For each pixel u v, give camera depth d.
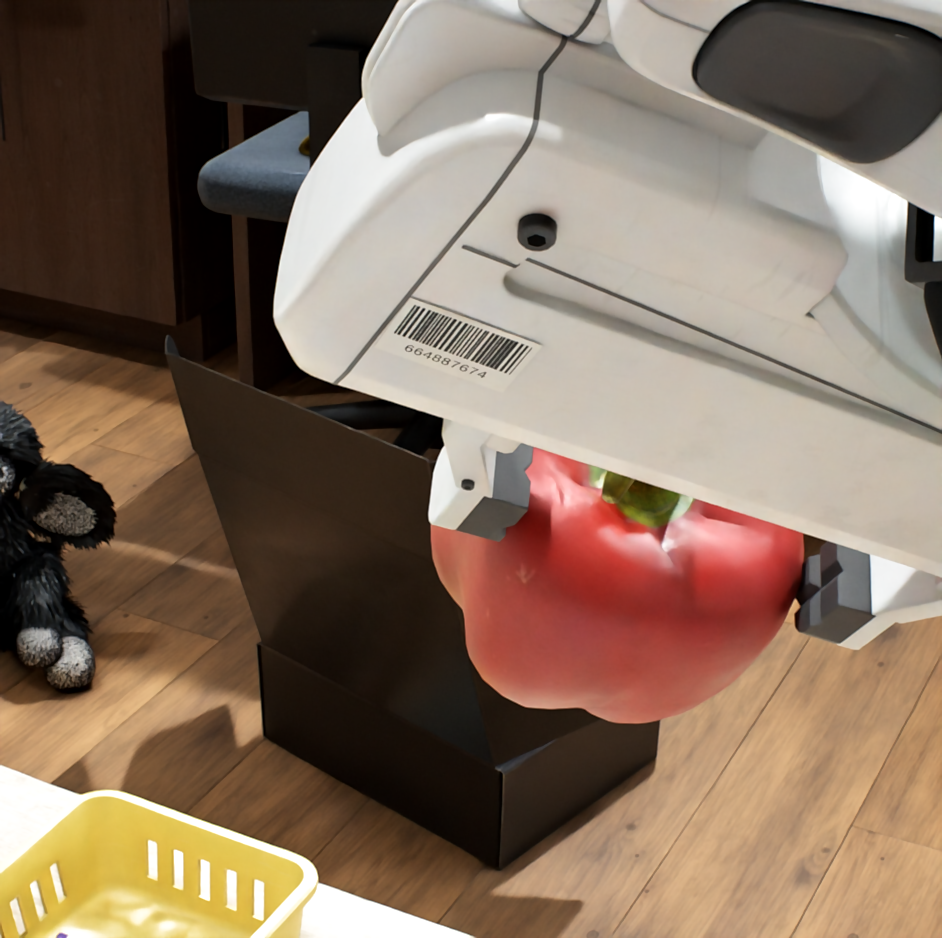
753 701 1.963
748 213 0.277
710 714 1.941
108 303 2.709
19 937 0.774
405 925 0.808
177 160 2.573
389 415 2.323
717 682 0.400
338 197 0.297
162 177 2.569
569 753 1.732
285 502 1.631
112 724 1.915
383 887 1.687
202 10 1.938
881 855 1.726
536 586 0.378
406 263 0.290
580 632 0.379
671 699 0.401
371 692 1.740
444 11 0.265
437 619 1.571
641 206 0.275
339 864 1.716
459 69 0.274
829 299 0.288
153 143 2.553
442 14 0.265
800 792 1.818
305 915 0.814
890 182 0.242
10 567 2.008
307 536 1.641
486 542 0.388
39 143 2.649
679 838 1.753
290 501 1.624
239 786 1.823
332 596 1.677
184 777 1.835
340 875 1.701
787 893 1.678
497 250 0.286
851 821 1.774
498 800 1.675
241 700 1.959
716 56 0.229
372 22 1.865
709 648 0.385
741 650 0.390
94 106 2.575
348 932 0.804
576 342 0.304
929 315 0.253
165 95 2.515
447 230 0.283
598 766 1.783
